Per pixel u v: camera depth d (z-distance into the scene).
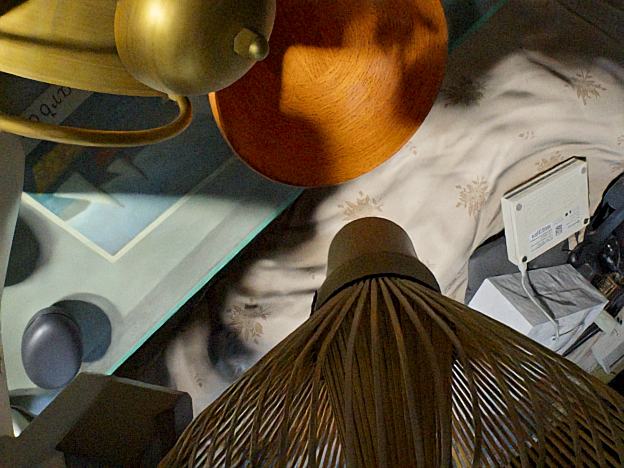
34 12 0.111
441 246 0.826
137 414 0.057
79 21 0.117
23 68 0.117
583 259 1.072
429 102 0.264
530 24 0.836
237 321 0.879
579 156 0.897
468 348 0.089
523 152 0.816
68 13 0.114
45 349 0.293
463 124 0.833
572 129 0.806
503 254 0.900
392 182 0.872
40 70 0.119
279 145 0.271
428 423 0.063
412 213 0.843
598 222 1.012
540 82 0.793
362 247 0.114
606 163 0.940
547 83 0.788
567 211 0.863
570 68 0.798
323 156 0.279
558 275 1.034
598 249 1.034
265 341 0.858
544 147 0.834
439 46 0.249
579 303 0.968
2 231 0.180
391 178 0.874
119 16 0.111
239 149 0.237
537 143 0.811
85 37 0.120
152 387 0.063
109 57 0.127
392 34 0.264
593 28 0.793
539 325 0.852
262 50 0.117
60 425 0.053
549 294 0.952
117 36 0.115
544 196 0.828
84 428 0.053
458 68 0.880
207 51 0.116
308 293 0.876
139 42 0.112
